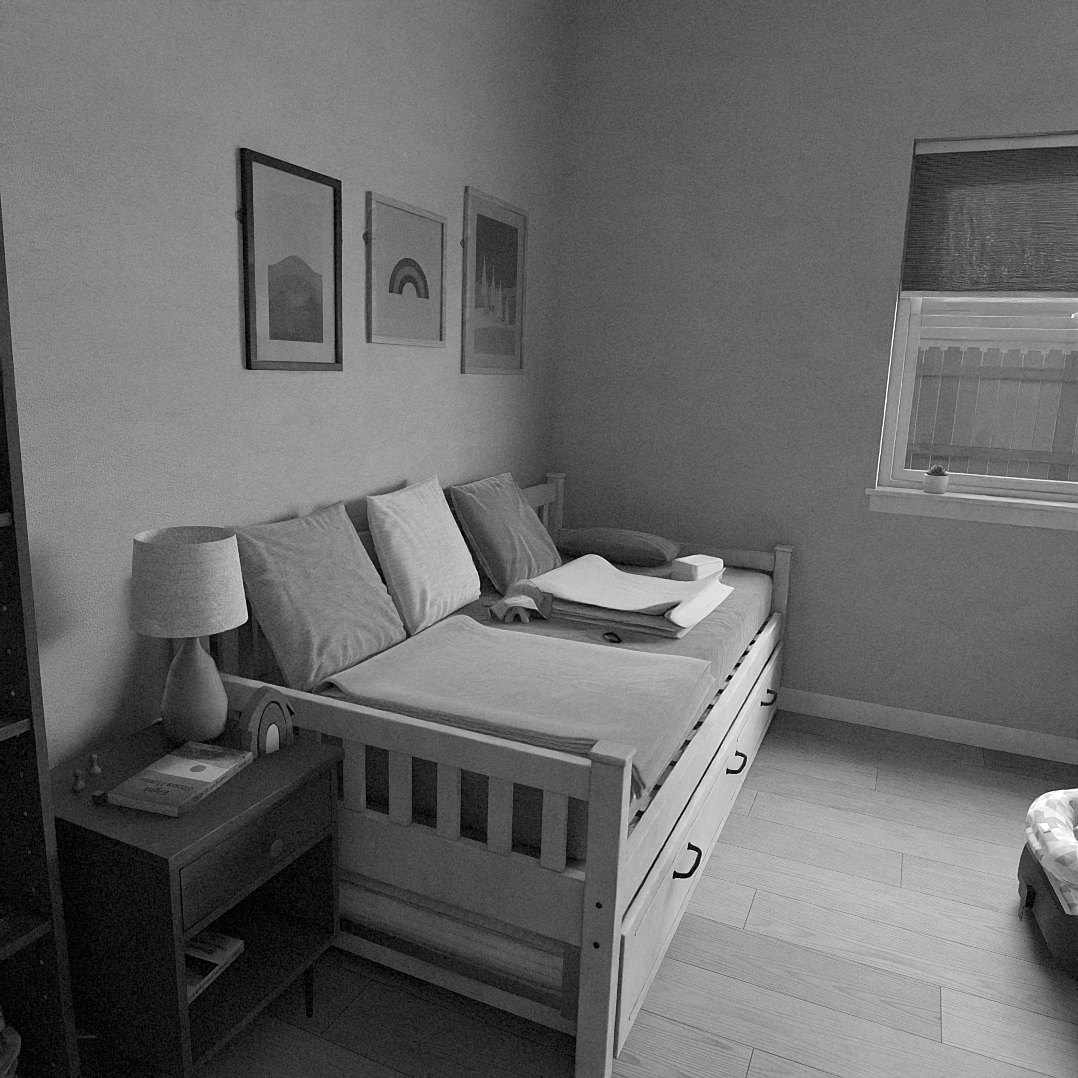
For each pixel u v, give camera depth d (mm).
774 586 3211
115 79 1529
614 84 3220
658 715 1729
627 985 1564
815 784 2737
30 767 1212
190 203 1719
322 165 2070
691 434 3326
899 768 2870
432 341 2597
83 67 1469
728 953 1915
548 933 1522
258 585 1815
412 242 2450
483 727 1643
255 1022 1660
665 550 3080
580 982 1498
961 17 2719
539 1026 1680
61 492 1530
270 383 1994
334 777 1595
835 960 1902
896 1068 1601
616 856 1424
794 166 3006
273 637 1812
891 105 2846
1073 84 2625
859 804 2615
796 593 3260
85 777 1443
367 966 1831
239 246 1854
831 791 2693
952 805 2626
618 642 2246
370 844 1664
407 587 2245
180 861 1240
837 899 2129
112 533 1641
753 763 2872
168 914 1257
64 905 1366
